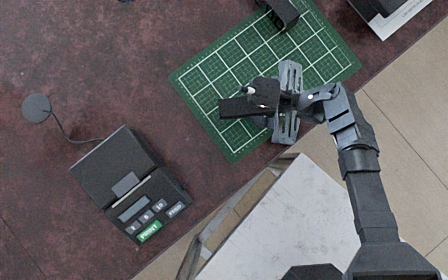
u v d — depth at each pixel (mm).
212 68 788
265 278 762
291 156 861
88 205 764
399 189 1619
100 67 790
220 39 793
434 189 1619
